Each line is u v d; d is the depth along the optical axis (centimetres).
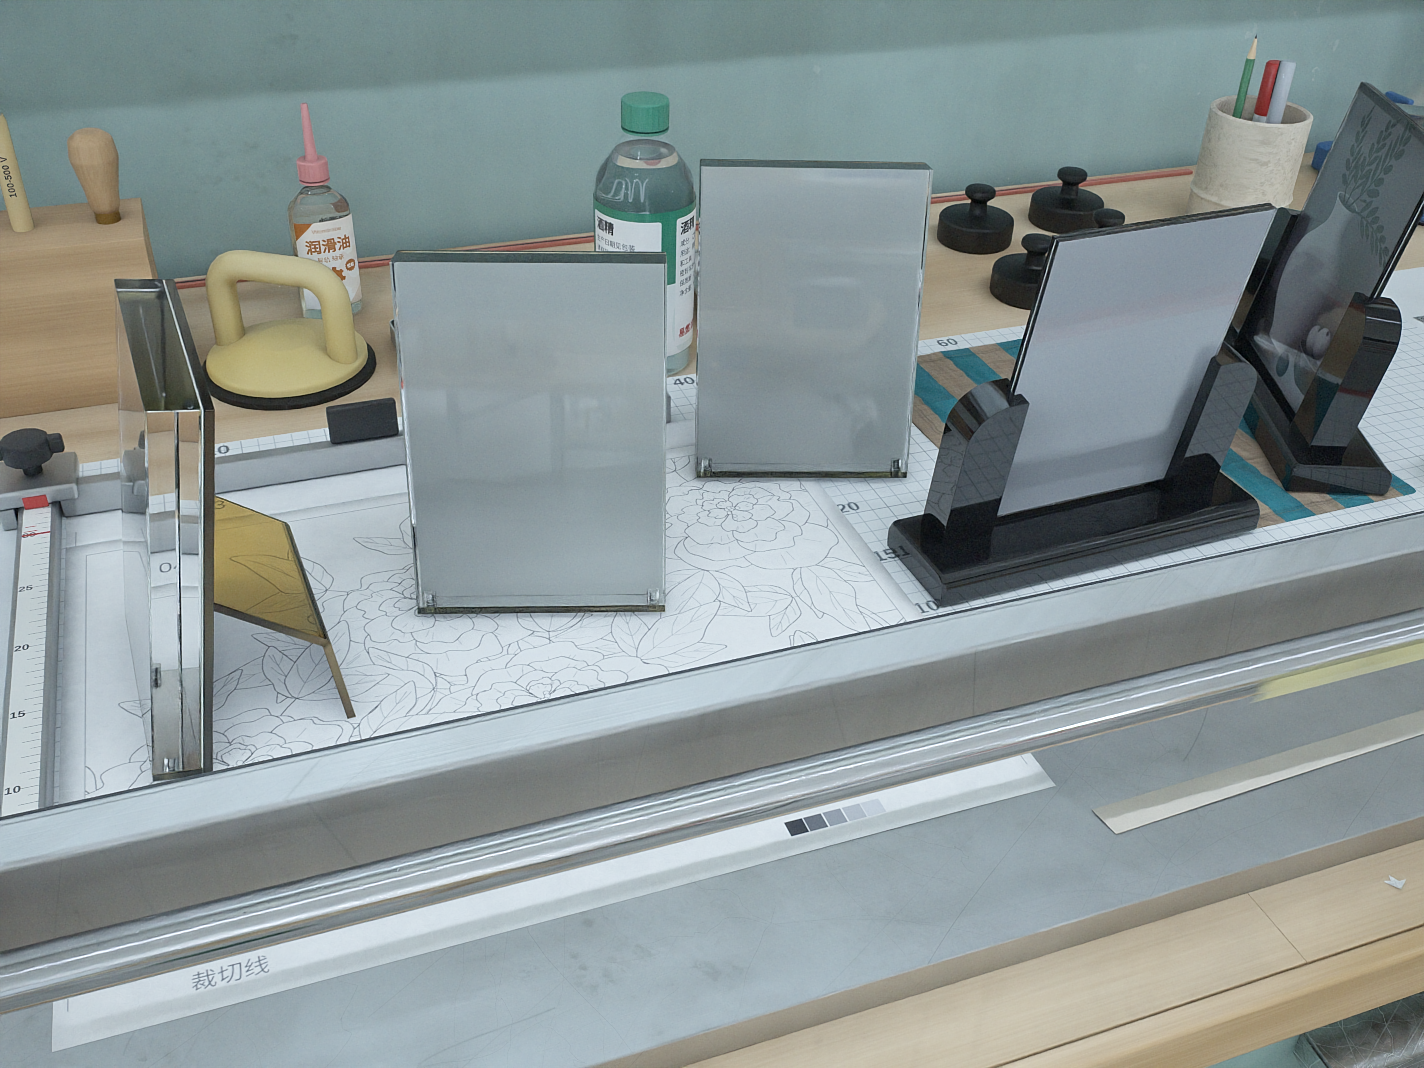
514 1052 50.5
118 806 37.2
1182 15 128.4
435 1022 51.5
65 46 97.5
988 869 58.5
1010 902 57.0
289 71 103.6
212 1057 50.0
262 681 66.8
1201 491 79.7
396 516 78.7
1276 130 114.4
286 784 38.2
